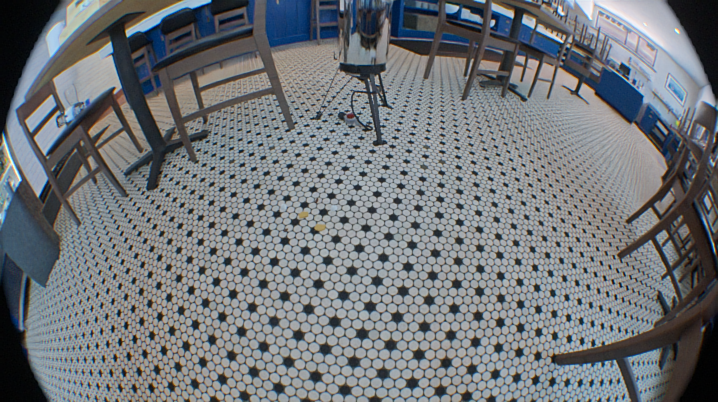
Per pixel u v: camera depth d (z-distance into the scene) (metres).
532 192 0.716
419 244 0.575
